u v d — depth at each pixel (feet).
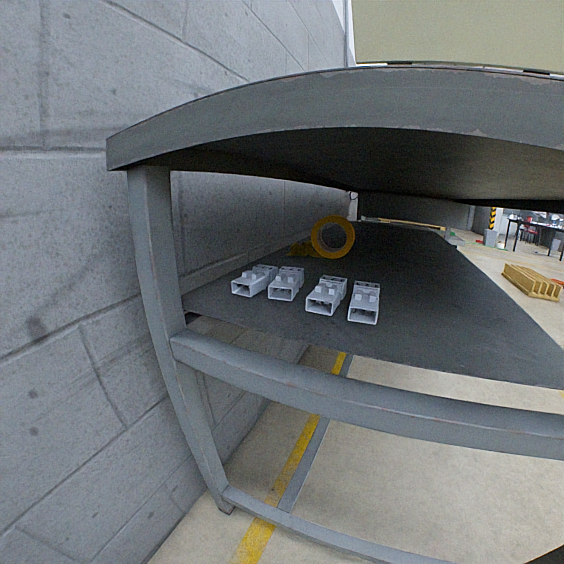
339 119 0.353
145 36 0.699
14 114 0.423
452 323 0.809
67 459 0.700
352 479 1.857
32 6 0.338
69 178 0.650
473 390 2.756
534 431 0.399
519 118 0.230
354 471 1.938
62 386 0.712
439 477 1.722
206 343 0.849
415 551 1.159
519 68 0.725
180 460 1.418
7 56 0.347
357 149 0.998
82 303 0.788
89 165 0.706
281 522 1.186
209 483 1.327
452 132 0.285
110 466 0.902
